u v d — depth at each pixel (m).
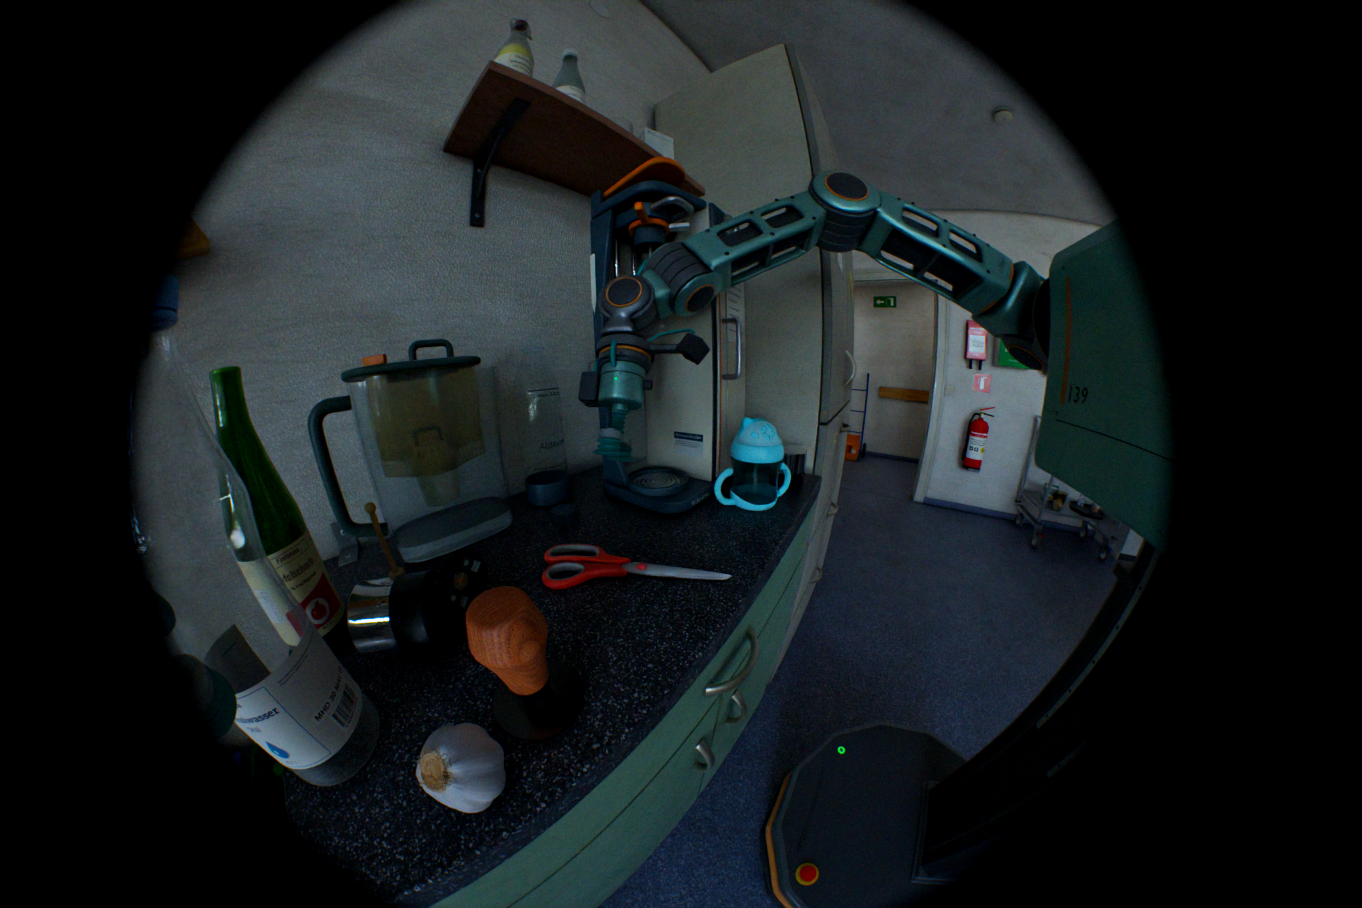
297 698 0.065
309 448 0.266
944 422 1.888
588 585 0.287
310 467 0.269
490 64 0.165
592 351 0.632
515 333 0.489
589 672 0.187
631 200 0.340
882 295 2.950
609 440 0.289
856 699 0.756
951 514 1.857
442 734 0.099
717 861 0.361
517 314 0.484
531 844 0.097
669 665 0.193
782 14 0.380
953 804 0.192
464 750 0.092
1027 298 0.193
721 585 0.280
